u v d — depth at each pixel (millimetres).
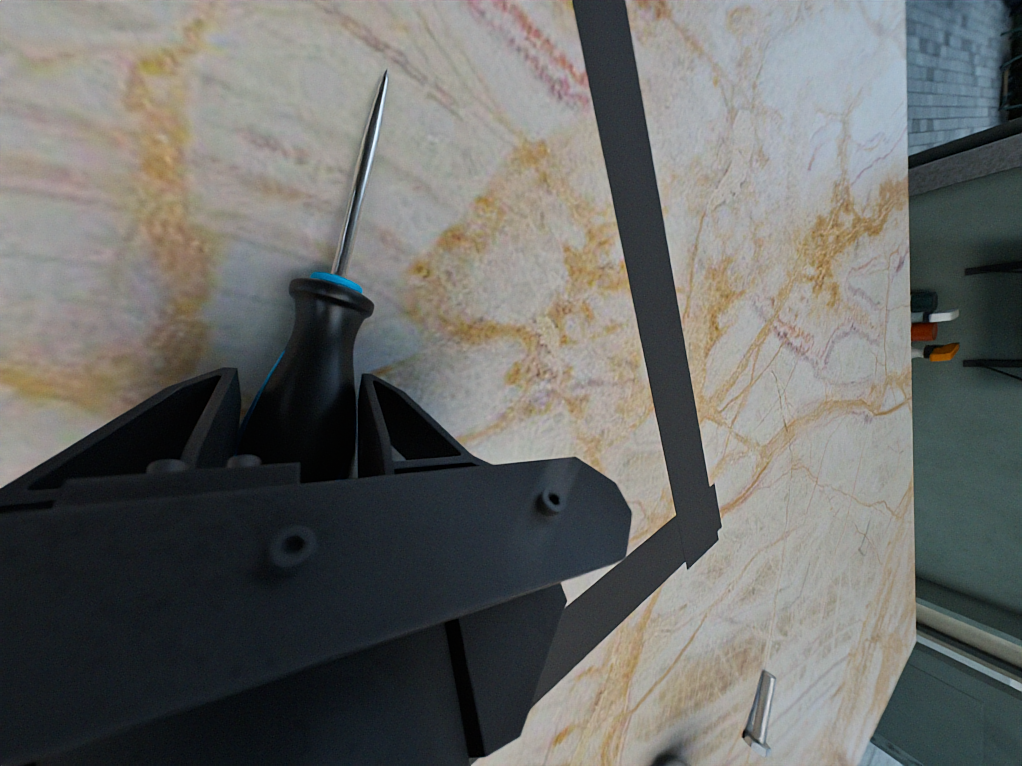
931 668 1440
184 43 101
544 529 57
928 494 1380
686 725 254
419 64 133
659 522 223
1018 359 1089
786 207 273
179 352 106
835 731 408
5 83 86
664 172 203
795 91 268
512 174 156
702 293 229
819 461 336
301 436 96
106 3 94
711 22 215
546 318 170
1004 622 1275
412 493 52
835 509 363
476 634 71
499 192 153
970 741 1441
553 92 163
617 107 182
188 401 84
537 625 77
